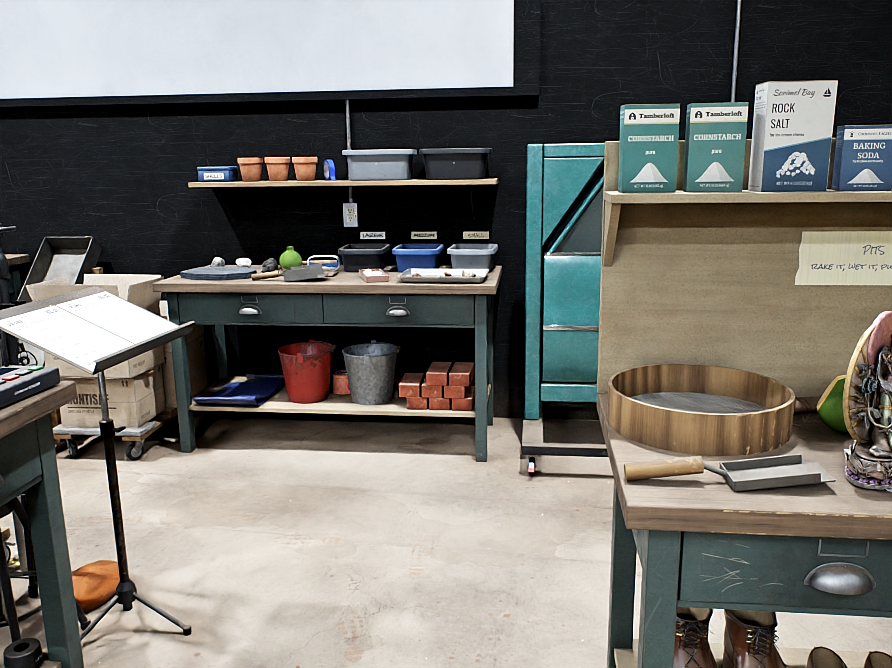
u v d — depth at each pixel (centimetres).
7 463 149.9
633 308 163.3
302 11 360.4
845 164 143.0
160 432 381.0
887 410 118.8
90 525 283.5
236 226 390.1
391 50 359.6
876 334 119.2
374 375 343.6
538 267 332.3
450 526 279.1
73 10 372.5
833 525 110.9
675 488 119.5
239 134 379.6
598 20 349.3
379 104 368.6
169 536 274.4
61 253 398.0
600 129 359.6
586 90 356.5
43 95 383.5
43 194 398.2
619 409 142.8
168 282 334.9
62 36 375.9
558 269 329.7
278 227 387.7
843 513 110.5
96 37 374.1
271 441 366.8
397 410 340.9
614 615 171.7
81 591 228.2
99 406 341.4
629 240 160.3
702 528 113.3
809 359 161.4
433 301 324.7
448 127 367.3
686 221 158.1
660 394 162.6
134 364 334.6
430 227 378.9
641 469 120.8
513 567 250.5
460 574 246.7
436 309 325.3
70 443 346.9
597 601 230.6
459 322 325.4
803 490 118.2
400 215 379.3
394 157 349.8
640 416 137.7
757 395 154.9
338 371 370.1
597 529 275.5
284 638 214.6
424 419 395.2
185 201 390.3
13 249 406.9
